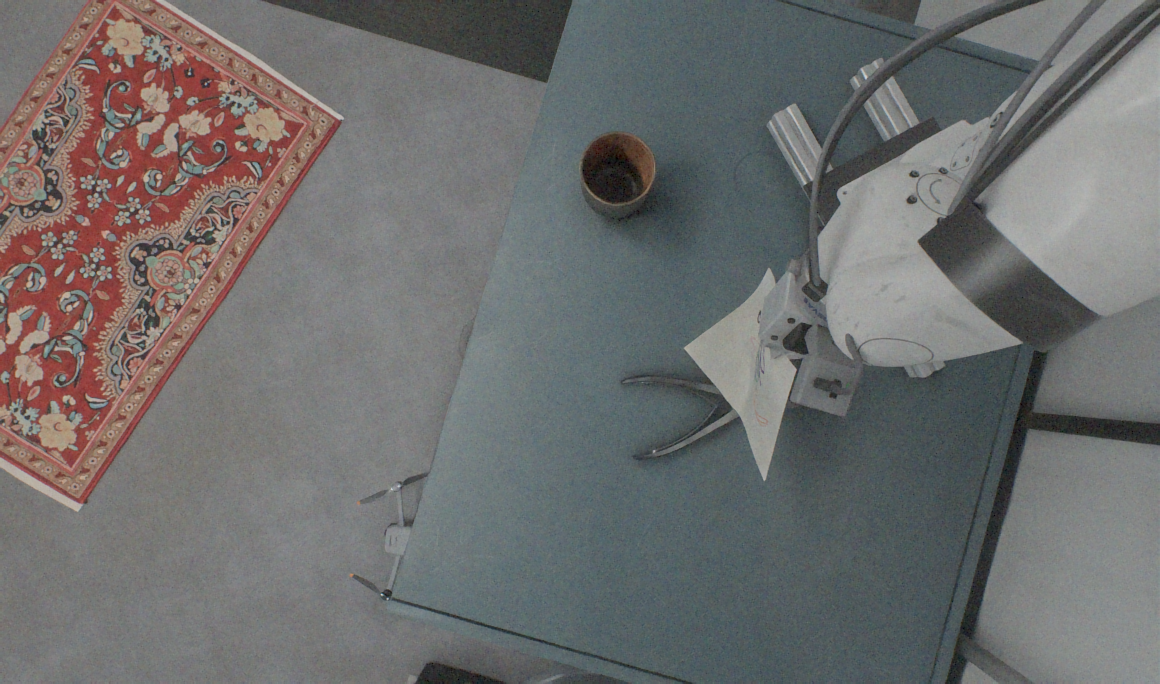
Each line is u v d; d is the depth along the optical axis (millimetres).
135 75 1667
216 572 1629
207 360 1649
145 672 1617
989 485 666
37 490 1630
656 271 669
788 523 661
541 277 667
